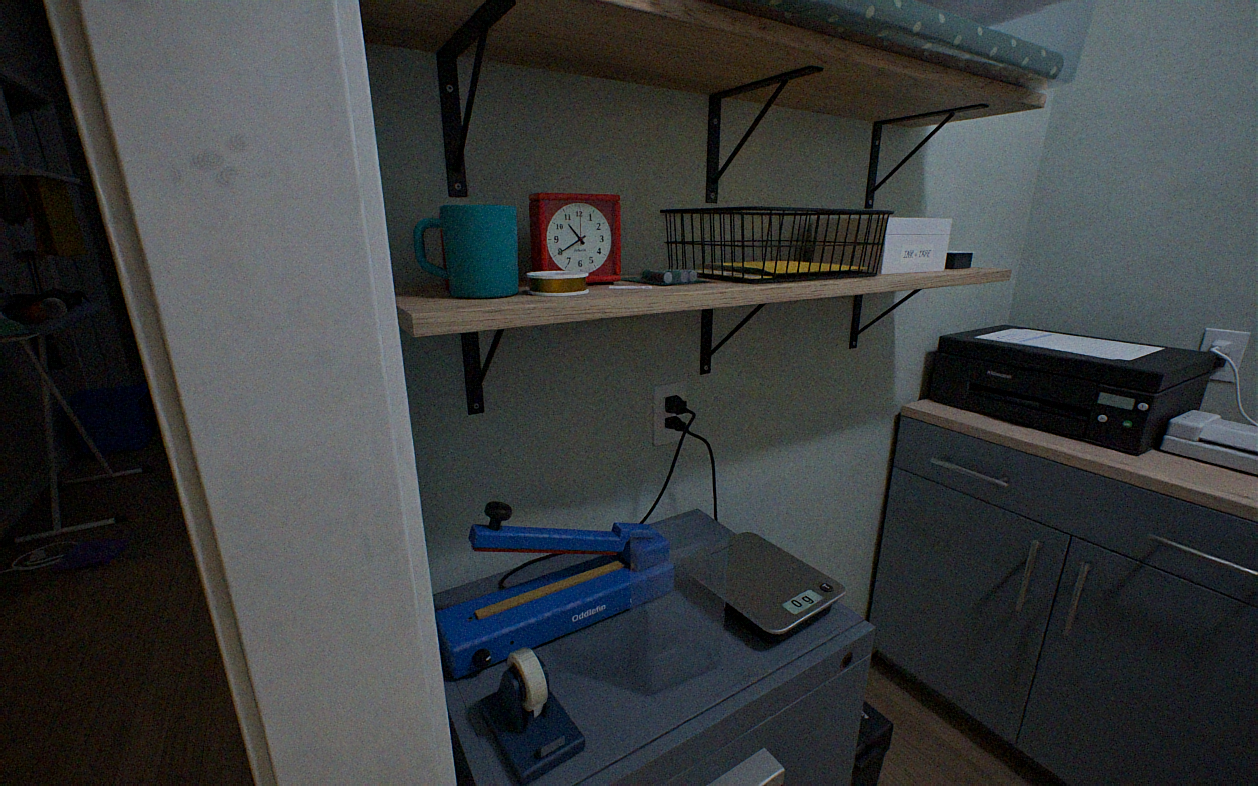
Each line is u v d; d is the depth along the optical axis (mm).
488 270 586
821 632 752
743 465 1156
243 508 321
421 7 531
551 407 881
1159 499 985
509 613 715
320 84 290
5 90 3722
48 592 1952
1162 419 1090
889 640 1527
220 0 262
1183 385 1109
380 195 325
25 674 1596
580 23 574
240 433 311
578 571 802
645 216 884
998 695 1289
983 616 1290
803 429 1232
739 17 599
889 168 1167
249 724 362
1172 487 967
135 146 259
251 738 365
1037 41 1338
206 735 1401
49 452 2372
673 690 658
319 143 296
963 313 1471
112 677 1583
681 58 693
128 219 270
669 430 1015
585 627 763
